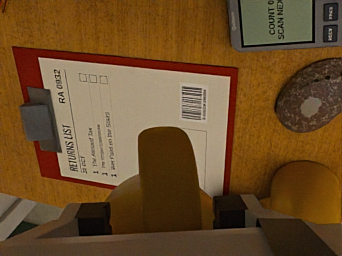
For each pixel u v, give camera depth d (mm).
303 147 517
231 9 434
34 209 2171
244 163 555
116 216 165
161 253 83
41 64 561
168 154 119
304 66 464
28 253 85
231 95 504
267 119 511
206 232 93
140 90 537
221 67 489
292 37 430
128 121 569
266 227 89
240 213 129
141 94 540
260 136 526
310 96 459
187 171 116
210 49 485
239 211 129
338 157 510
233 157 555
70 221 124
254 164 551
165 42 497
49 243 90
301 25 421
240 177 569
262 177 558
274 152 533
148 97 539
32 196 718
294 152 524
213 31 473
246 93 501
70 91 571
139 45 509
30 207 946
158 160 118
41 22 532
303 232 84
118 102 557
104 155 614
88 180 651
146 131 133
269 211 126
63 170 656
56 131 613
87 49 533
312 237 80
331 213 463
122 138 588
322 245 74
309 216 451
